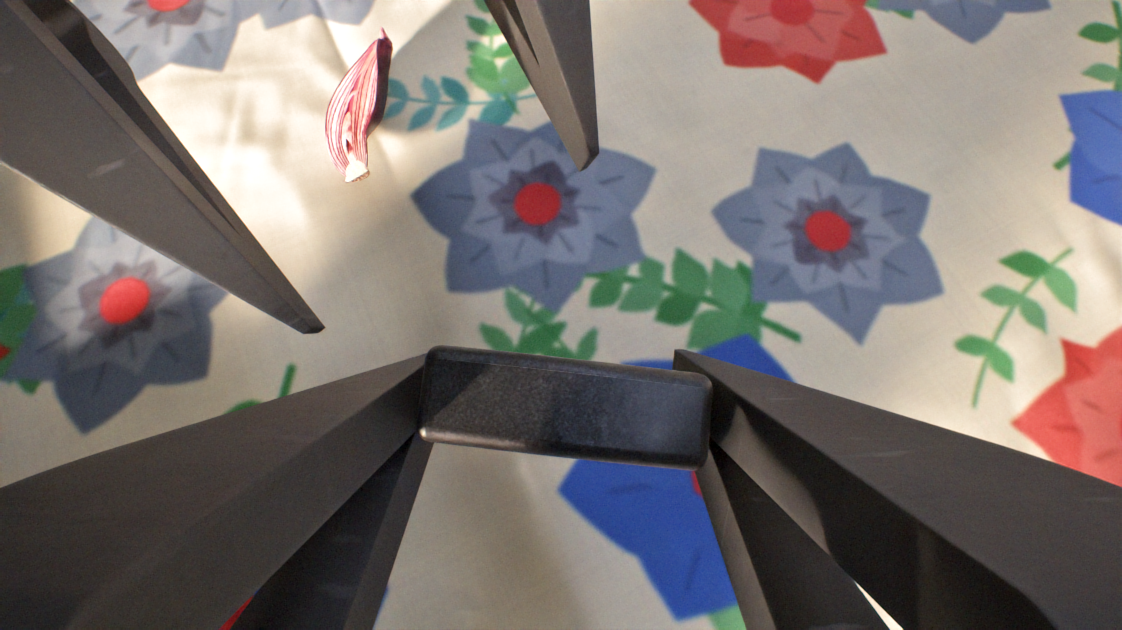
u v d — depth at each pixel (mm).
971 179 230
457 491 195
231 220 94
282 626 69
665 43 255
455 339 213
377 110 230
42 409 207
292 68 256
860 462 54
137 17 269
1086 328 208
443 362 77
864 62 250
